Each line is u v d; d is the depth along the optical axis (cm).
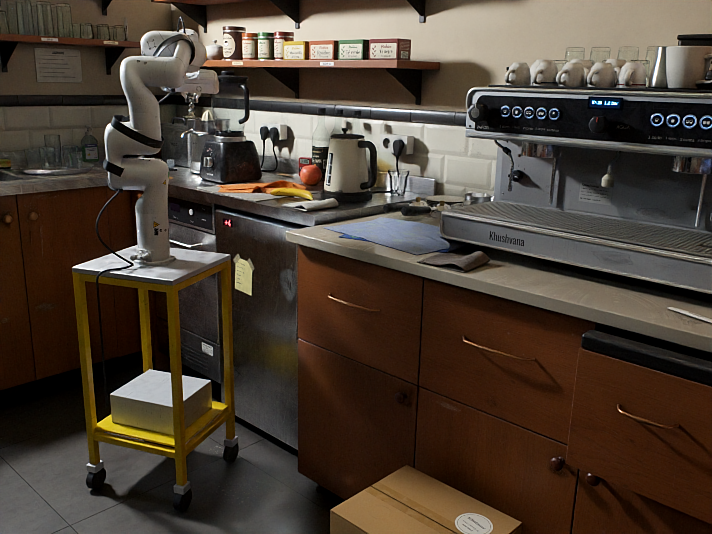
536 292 147.0
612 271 149.4
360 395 194.7
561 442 152.6
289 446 252.9
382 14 256.7
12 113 305.3
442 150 248.8
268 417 250.5
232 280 250.9
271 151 314.9
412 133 256.8
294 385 236.4
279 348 238.6
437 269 163.7
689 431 124.3
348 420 200.2
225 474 234.1
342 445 204.1
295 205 221.5
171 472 234.6
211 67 328.2
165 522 208.3
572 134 159.3
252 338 248.7
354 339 192.3
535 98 164.1
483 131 175.9
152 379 230.6
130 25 336.2
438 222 217.5
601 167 172.4
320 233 198.2
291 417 240.8
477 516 159.3
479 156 238.6
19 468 234.8
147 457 243.5
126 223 293.4
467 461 171.6
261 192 249.0
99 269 202.4
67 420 268.0
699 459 123.9
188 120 289.0
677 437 126.0
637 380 129.4
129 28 336.1
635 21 194.8
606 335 134.7
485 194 206.5
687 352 163.1
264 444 253.9
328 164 236.2
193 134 291.3
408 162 260.6
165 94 357.1
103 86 332.5
